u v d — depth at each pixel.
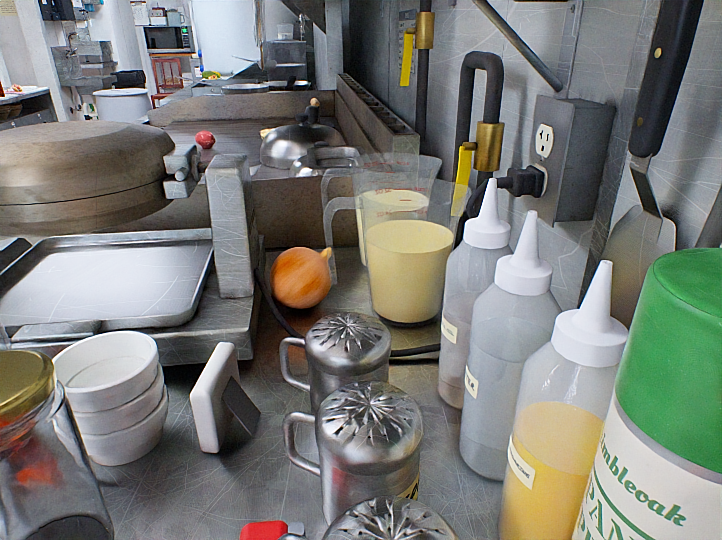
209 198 0.494
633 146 0.358
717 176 0.336
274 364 0.504
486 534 0.333
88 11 5.829
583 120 0.441
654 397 0.162
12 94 3.062
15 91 3.151
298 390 0.467
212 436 0.386
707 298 0.146
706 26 0.337
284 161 1.186
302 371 0.493
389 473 0.295
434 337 0.546
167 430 0.422
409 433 0.298
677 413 0.155
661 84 0.330
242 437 0.414
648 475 0.170
